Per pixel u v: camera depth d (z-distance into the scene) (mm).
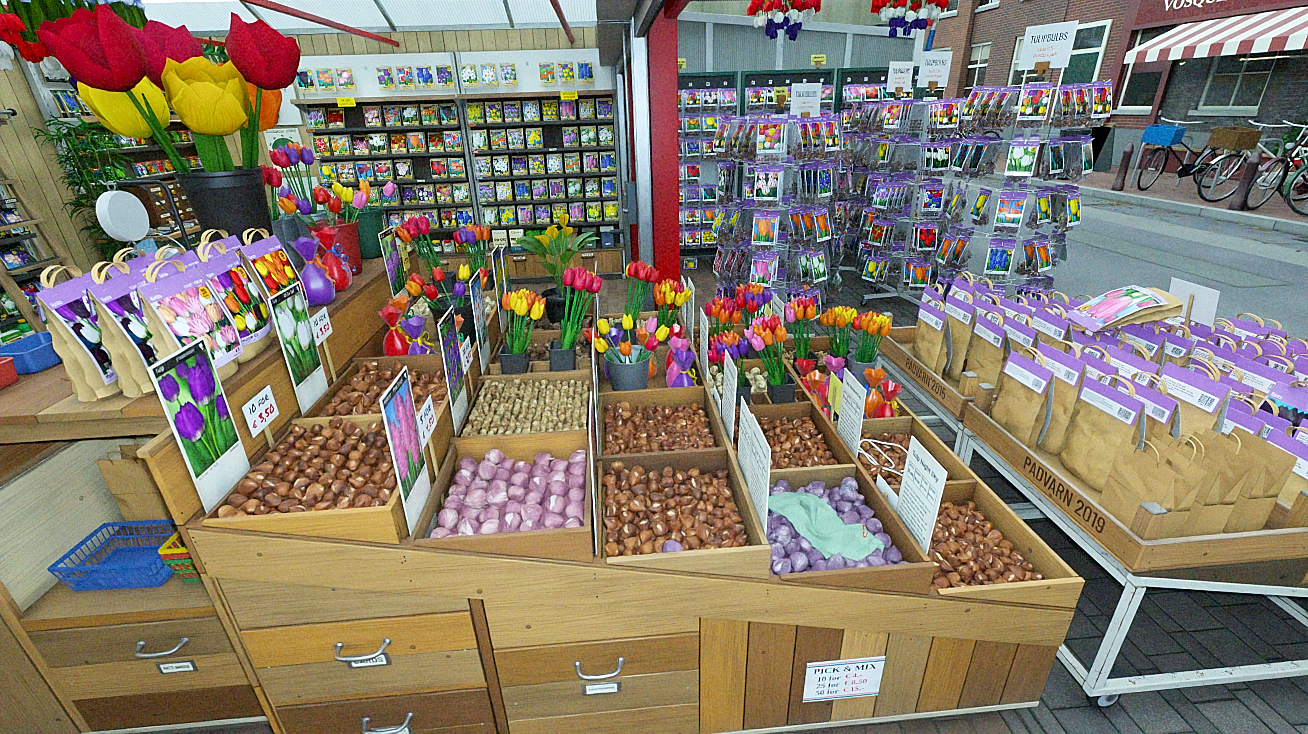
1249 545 1452
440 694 1427
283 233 2164
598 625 1379
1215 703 1739
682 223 5992
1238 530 1541
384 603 1298
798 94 4404
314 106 5533
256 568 1225
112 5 2864
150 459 1100
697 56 5944
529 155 5780
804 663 1493
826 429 2022
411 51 5430
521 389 1967
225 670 1578
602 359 2473
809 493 1675
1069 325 2105
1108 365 1810
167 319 1221
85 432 1263
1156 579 1462
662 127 2819
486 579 1288
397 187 5886
